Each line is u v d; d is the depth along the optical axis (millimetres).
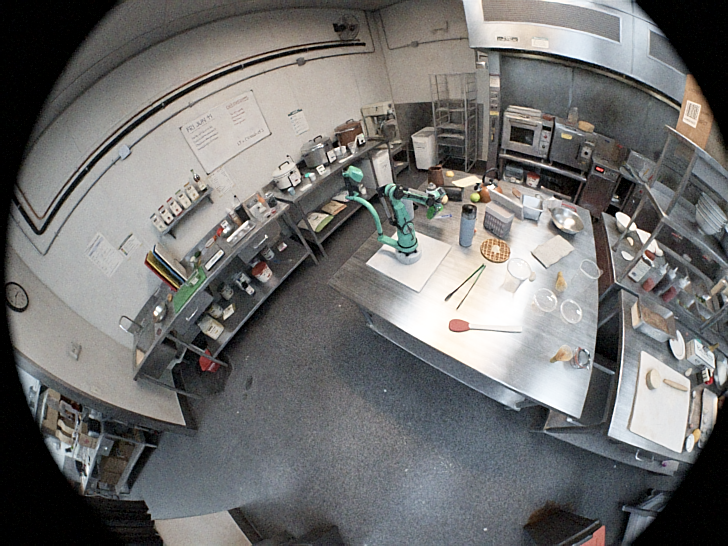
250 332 2093
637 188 1085
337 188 3199
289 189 1960
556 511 456
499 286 885
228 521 622
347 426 1326
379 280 1075
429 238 1160
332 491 988
